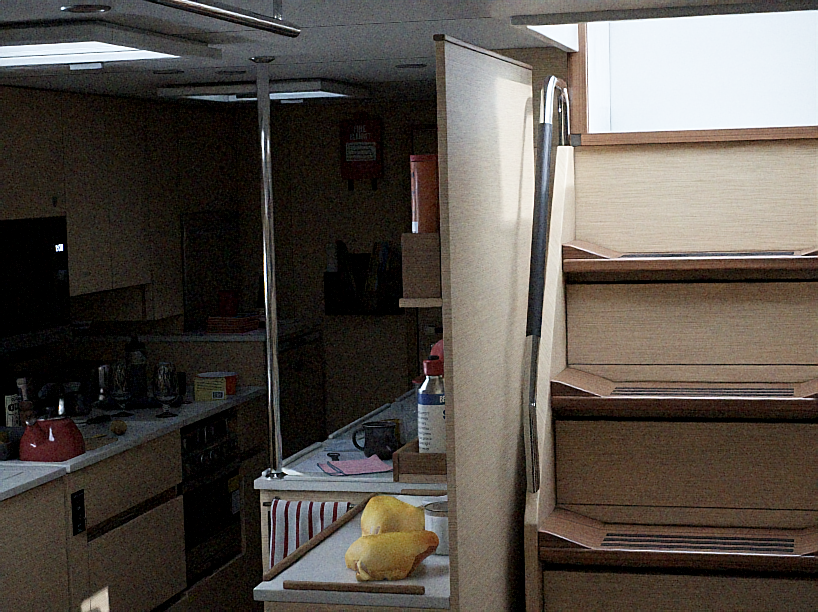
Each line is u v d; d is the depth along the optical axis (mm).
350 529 3487
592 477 3522
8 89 4695
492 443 3208
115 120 5412
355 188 6419
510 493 3392
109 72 4317
